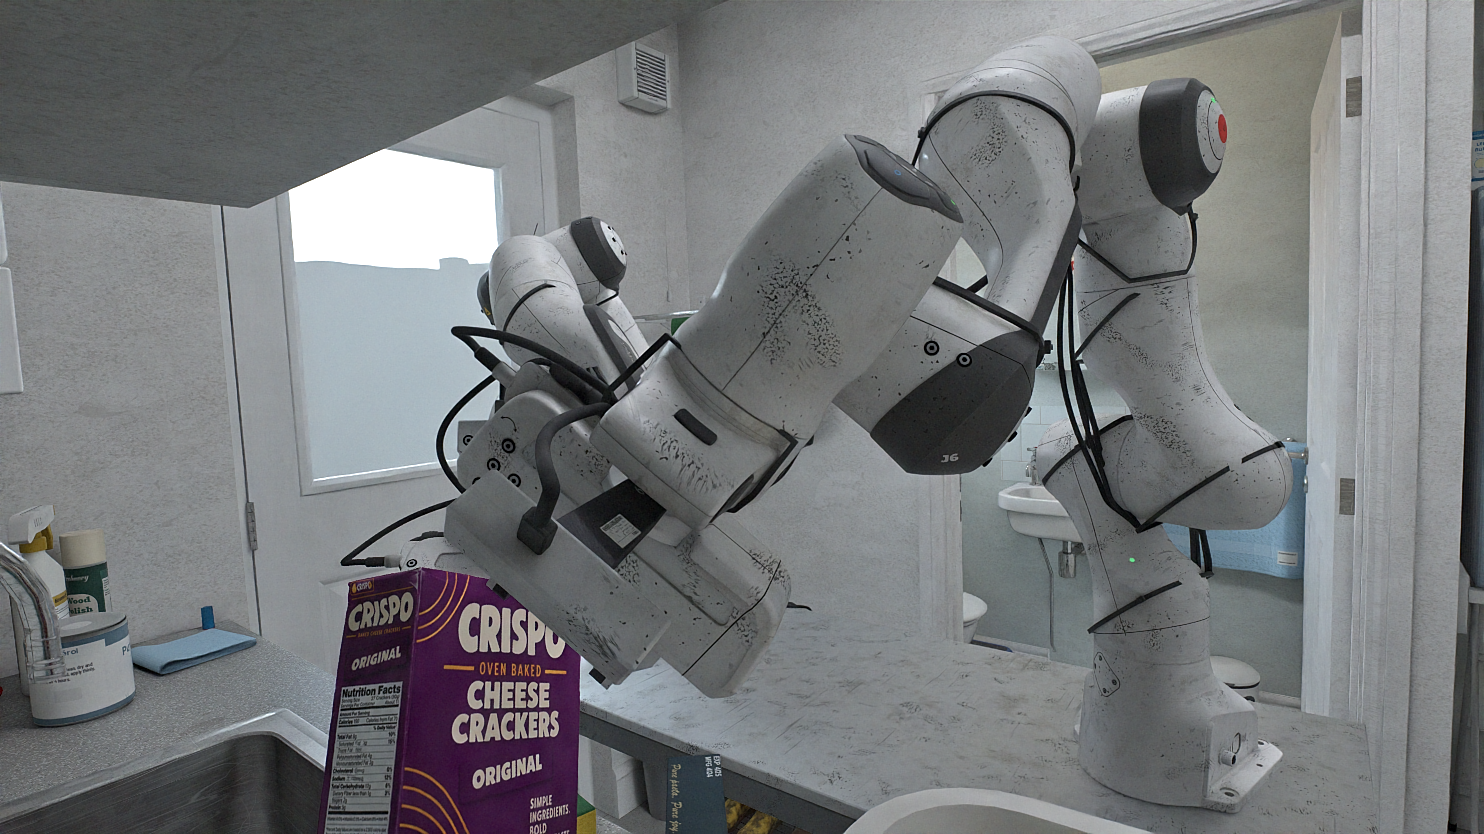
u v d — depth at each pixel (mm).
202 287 1382
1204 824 710
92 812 828
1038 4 1703
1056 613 2917
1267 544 2390
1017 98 521
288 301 1585
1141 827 710
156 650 1211
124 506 1295
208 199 389
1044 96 529
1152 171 609
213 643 1252
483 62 231
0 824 770
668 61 2250
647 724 959
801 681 1067
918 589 2018
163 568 1341
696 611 394
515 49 223
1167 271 702
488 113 1964
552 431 295
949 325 401
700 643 397
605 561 284
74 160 310
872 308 328
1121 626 768
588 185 2104
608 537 300
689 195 2405
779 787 827
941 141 545
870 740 896
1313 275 2074
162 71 226
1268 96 2362
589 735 1032
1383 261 1361
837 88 2041
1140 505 751
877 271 321
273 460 1573
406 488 1804
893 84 1939
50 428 1216
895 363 400
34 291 1198
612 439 312
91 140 286
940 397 394
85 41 203
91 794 829
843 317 327
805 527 2233
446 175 1883
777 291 328
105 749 919
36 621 615
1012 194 509
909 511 2016
